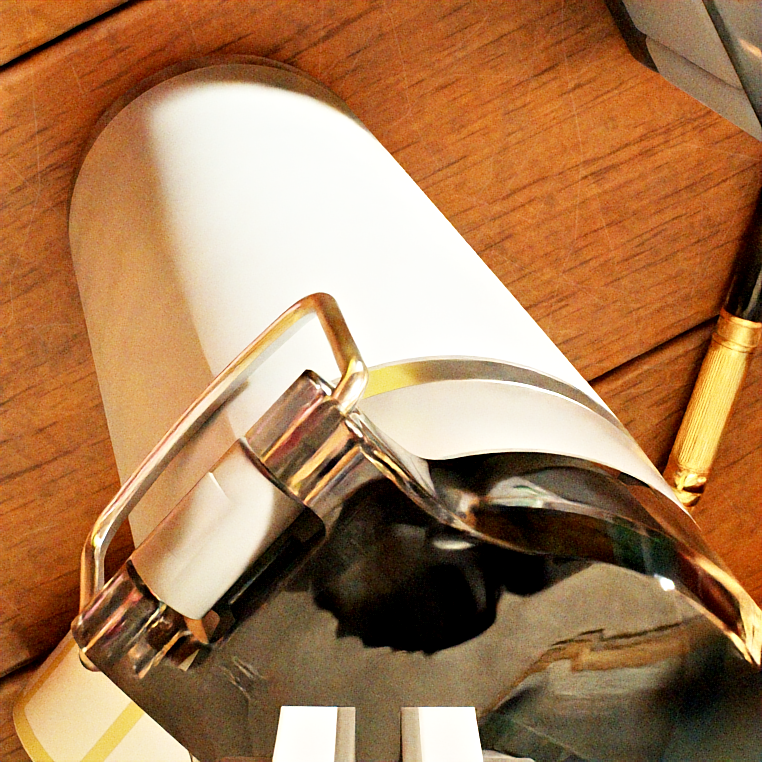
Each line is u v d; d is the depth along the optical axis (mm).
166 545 204
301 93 381
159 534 205
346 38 422
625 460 225
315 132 347
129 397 289
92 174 385
